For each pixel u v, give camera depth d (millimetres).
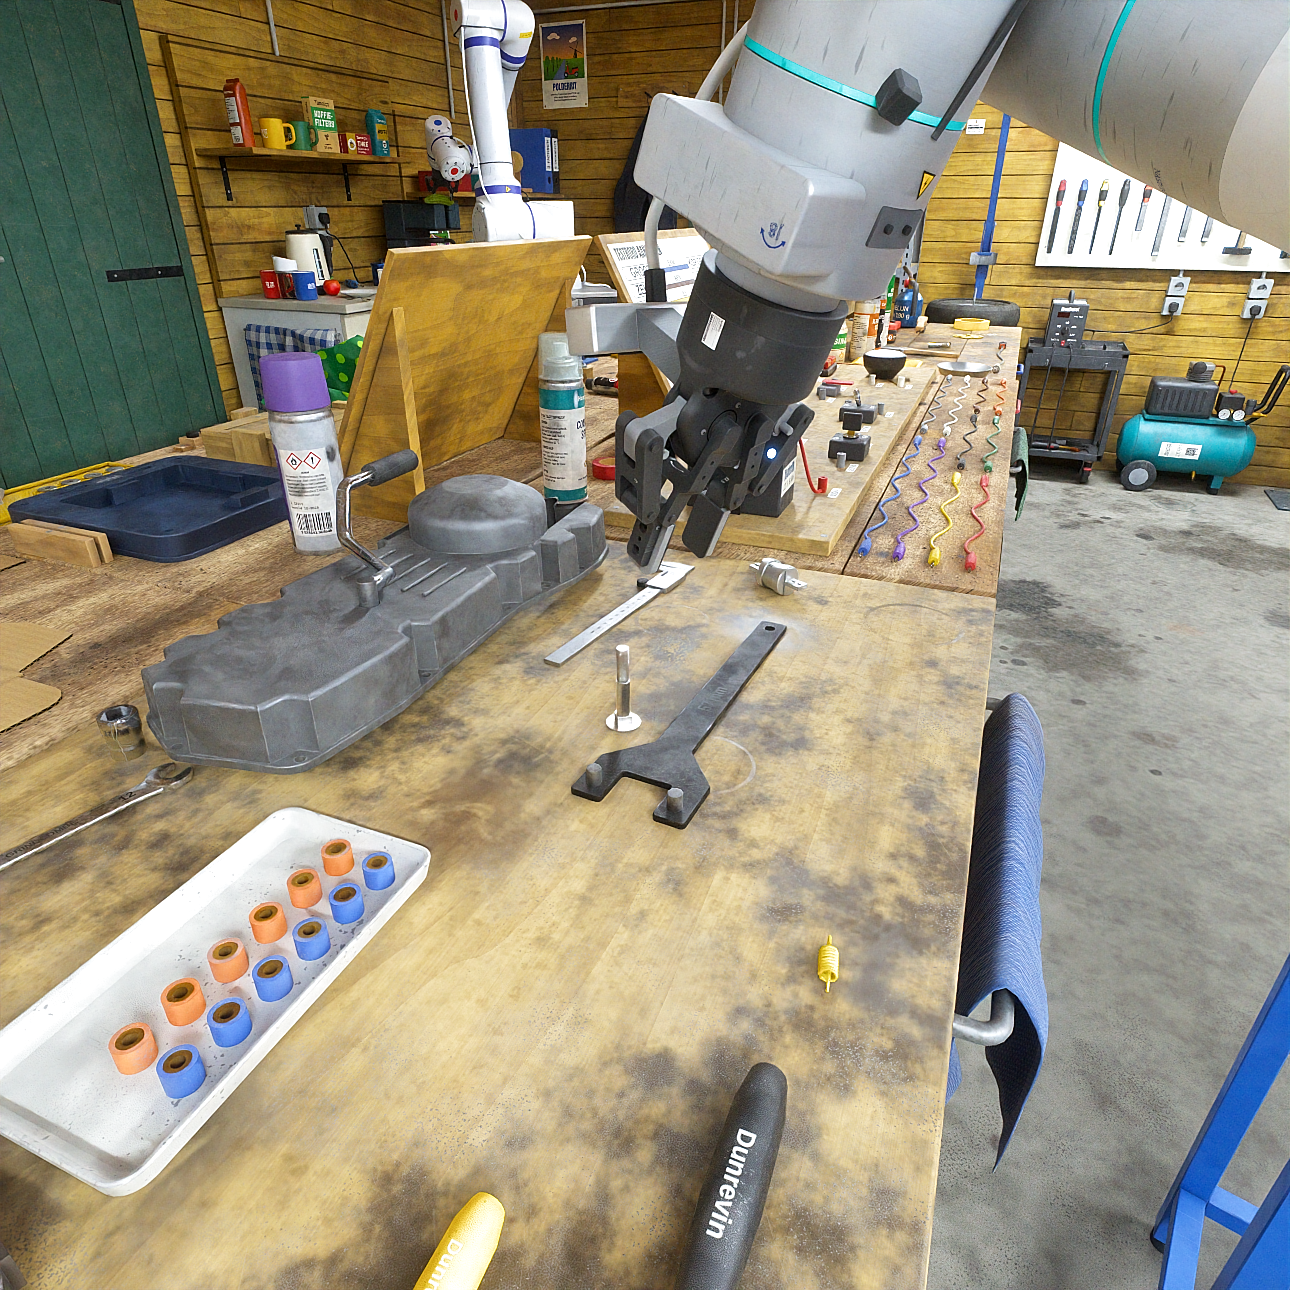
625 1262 300
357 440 966
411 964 417
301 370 818
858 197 326
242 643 583
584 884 466
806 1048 376
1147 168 318
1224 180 289
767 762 568
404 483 966
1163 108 294
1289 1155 1211
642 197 4417
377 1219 313
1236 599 2911
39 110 2480
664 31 4222
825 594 812
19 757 578
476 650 710
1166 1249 993
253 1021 385
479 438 1274
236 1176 326
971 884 568
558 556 765
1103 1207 1148
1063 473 4266
